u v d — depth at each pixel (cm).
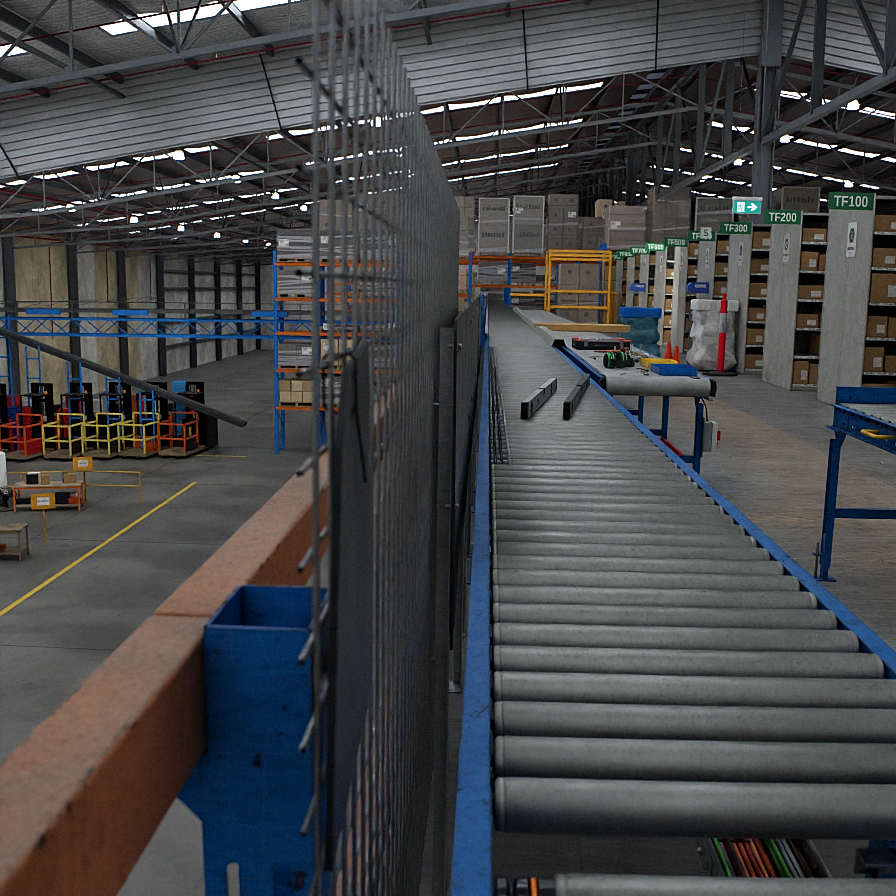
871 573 418.1
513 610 137.6
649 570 161.3
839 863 202.7
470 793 83.0
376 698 84.8
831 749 95.3
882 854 101.6
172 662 57.3
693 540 178.1
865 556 445.4
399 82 90.4
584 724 103.3
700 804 86.4
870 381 998.2
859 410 381.4
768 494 580.2
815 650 127.1
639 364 580.5
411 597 124.9
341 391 55.0
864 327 956.4
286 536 87.8
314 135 48.0
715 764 94.5
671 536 178.9
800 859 139.8
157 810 53.1
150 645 60.0
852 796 86.6
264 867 63.9
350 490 58.4
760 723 102.8
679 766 94.6
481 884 70.1
